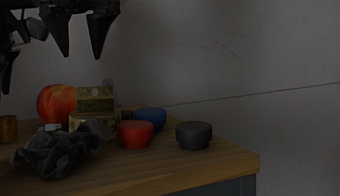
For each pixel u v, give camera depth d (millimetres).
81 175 822
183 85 1540
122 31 1435
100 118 992
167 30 1504
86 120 901
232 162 887
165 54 1505
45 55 1334
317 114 1811
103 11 884
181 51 1530
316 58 1795
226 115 1621
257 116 1682
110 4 893
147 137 949
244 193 908
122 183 789
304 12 1757
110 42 1419
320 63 1806
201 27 1560
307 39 1770
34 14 1315
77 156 838
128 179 804
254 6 1653
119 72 1437
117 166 861
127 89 1452
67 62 1363
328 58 1823
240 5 1626
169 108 1521
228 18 1606
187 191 853
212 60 1585
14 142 997
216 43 1589
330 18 1818
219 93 1605
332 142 1852
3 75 1036
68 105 1064
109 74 1423
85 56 1387
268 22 1684
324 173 1840
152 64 1486
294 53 1745
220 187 885
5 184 787
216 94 1599
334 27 1829
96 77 1405
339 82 1861
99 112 1032
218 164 873
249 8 1643
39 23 984
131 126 956
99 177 813
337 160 1869
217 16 1586
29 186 779
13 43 1011
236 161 891
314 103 1801
